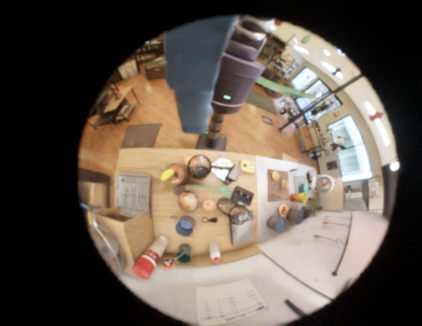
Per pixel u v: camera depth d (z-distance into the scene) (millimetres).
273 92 2331
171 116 1127
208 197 407
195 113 71
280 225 443
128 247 87
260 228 479
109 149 549
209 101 66
